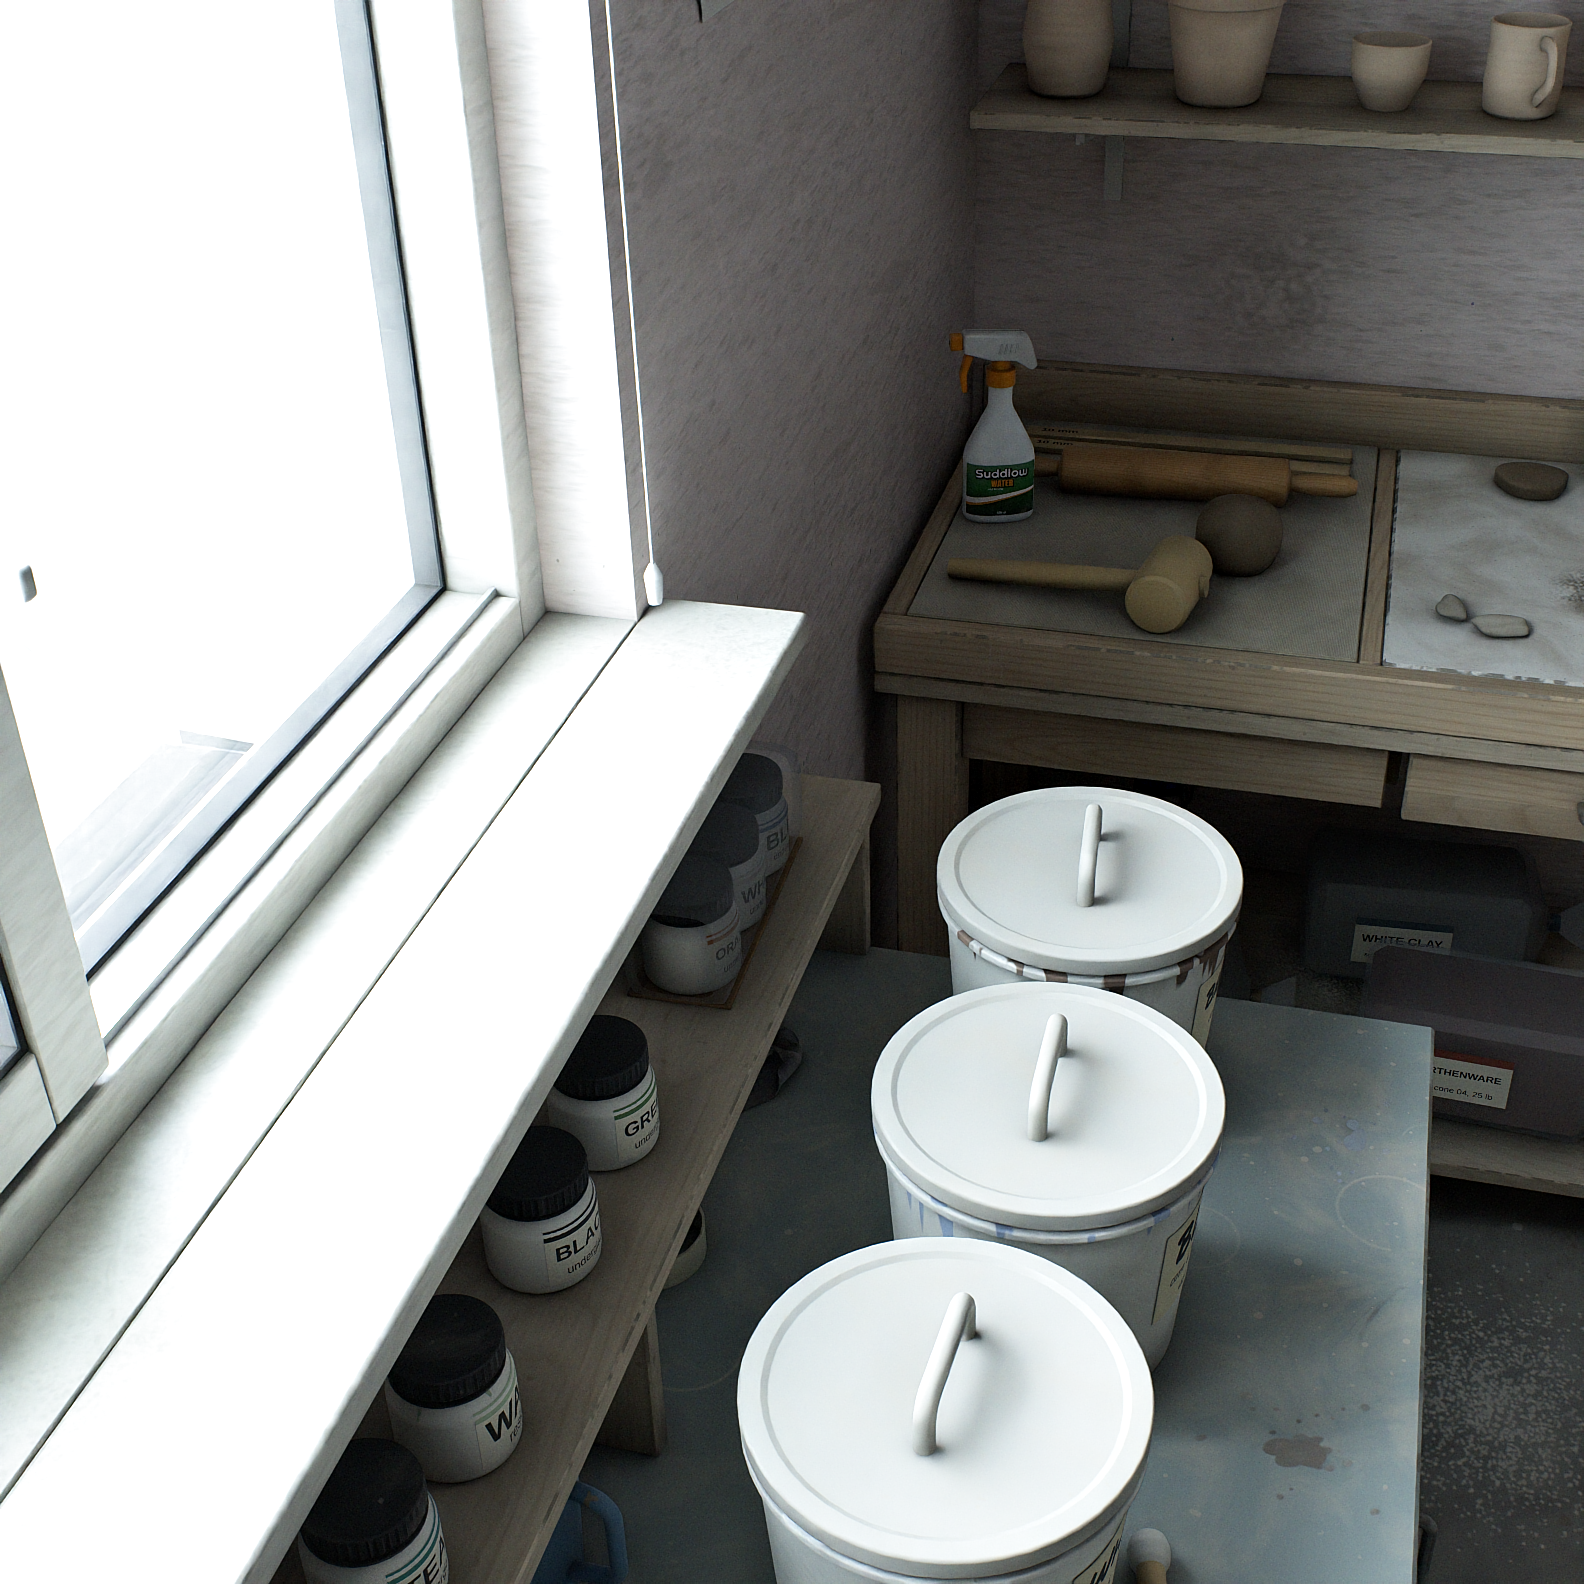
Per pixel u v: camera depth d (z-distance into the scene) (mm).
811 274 1838
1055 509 2389
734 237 1605
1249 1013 1627
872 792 1618
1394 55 2138
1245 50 2172
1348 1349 1331
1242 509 2193
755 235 1659
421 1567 972
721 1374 1330
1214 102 2209
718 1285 1397
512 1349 1141
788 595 1896
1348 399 2498
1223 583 2217
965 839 1504
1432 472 2448
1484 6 2259
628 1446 1276
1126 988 1397
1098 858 1480
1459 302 2437
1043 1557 989
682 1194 1242
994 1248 1152
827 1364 1088
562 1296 1174
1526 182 2344
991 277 2580
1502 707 2016
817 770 2090
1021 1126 1241
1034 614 2169
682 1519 1235
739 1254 1421
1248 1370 1319
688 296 1515
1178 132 2179
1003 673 2151
